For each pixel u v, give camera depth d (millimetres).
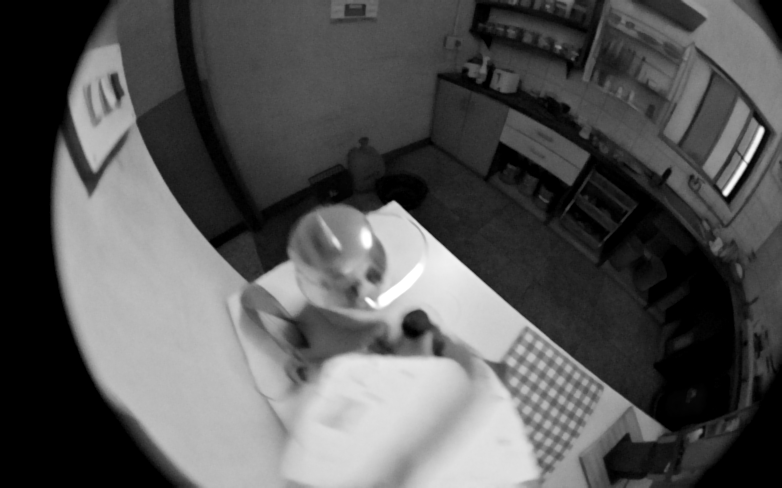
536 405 229
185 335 115
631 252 1279
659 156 1163
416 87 1790
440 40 1597
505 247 1574
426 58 1642
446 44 1636
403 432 51
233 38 592
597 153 1177
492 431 52
